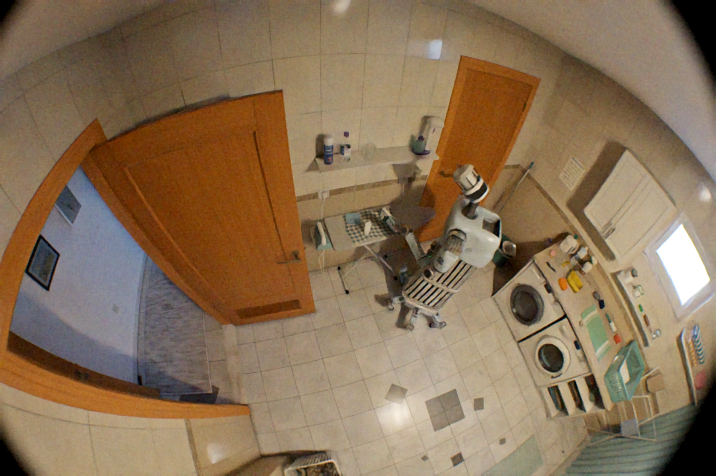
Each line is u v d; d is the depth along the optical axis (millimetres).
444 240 1438
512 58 1240
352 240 1858
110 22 393
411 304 2149
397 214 2041
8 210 191
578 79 1200
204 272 1414
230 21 775
